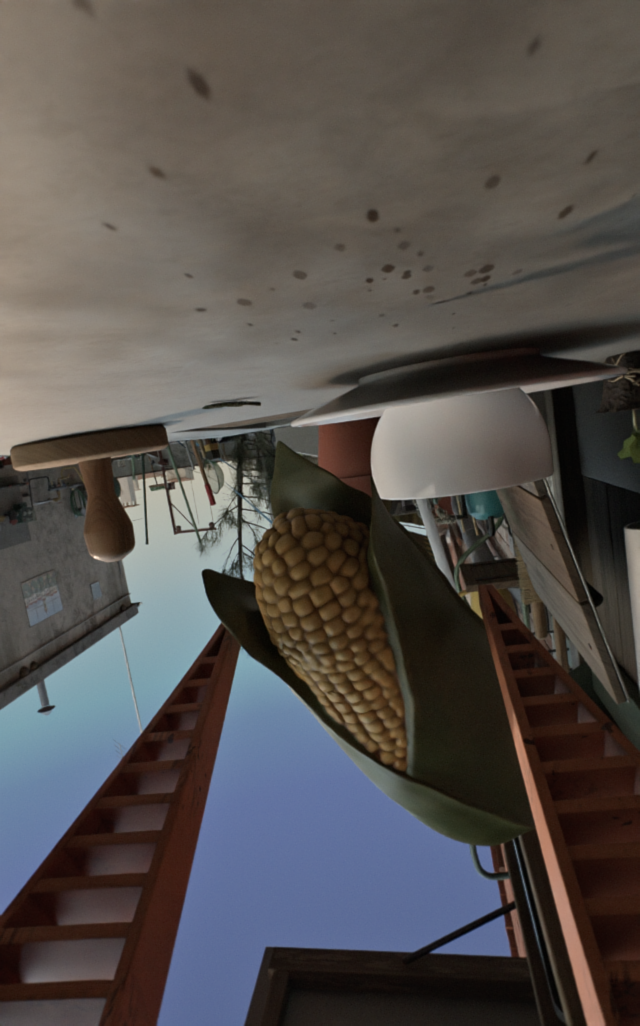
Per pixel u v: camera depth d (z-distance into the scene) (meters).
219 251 0.080
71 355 0.133
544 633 1.336
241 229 0.073
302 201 0.068
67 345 0.122
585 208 0.086
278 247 0.082
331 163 0.059
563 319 0.203
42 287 0.083
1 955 0.113
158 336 0.128
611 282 0.148
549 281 0.135
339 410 0.263
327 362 0.222
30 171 0.052
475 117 0.054
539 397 0.954
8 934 0.112
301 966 1.131
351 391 0.293
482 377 0.245
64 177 0.054
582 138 0.063
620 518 0.768
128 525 0.436
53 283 0.082
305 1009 1.090
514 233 0.093
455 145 0.060
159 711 0.157
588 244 0.107
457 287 0.126
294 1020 1.072
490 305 0.154
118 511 0.433
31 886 0.119
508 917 5.538
